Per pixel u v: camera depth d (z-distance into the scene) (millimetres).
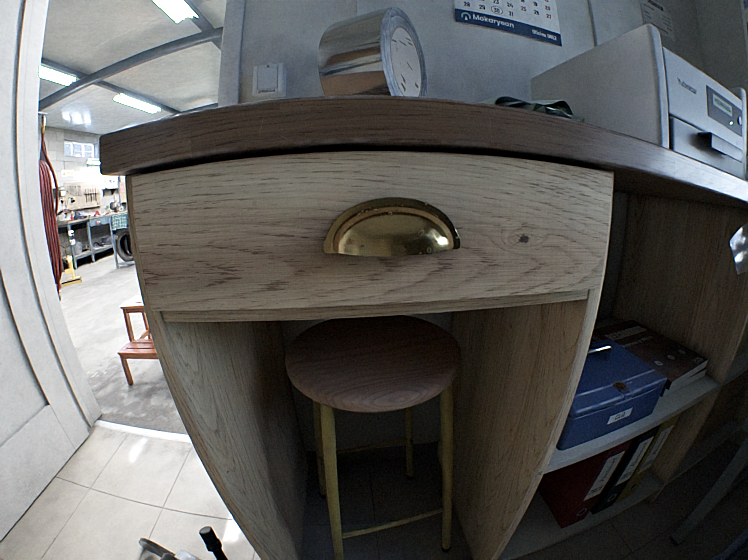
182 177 195
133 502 593
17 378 514
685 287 565
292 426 740
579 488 492
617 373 438
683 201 551
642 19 608
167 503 633
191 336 295
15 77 438
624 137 213
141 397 1102
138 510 573
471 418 637
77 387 815
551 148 210
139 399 1085
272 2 530
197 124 175
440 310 271
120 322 1868
